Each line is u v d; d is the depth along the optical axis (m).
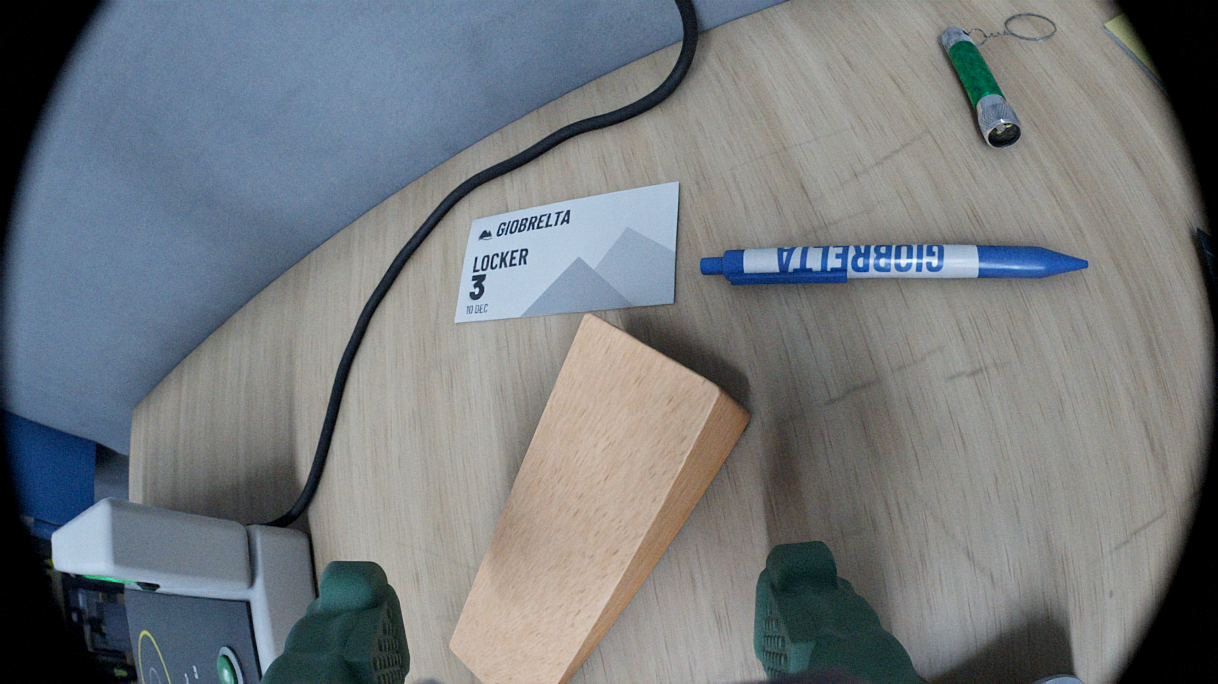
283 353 0.306
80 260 0.245
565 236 0.226
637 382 0.152
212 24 0.159
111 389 0.417
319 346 0.288
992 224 0.152
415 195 0.285
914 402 0.152
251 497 0.288
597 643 0.169
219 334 0.366
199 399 0.359
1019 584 0.119
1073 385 0.126
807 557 0.112
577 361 0.164
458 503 0.215
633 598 0.173
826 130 0.190
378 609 0.103
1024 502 0.126
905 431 0.151
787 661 0.087
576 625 0.159
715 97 0.216
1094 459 0.117
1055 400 0.129
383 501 0.234
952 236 0.158
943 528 0.137
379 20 0.193
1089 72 0.139
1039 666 0.105
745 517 0.166
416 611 0.209
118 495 0.835
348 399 0.263
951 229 0.159
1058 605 0.109
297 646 0.083
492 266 0.240
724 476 0.173
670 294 0.198
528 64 0.237
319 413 0.272
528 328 0.223
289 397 0.290
